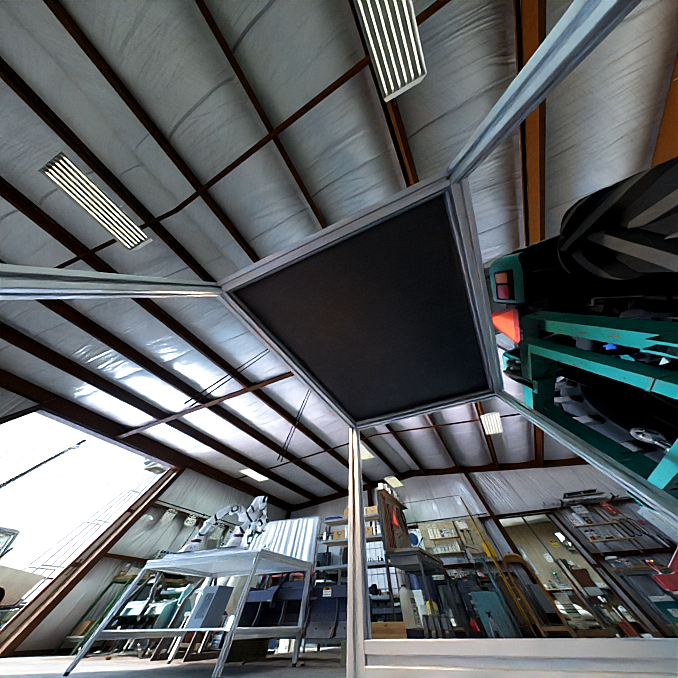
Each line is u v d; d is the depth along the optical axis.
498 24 1.778
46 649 3.060
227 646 1.428
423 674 0.287
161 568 2.284
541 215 2.439
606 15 0.154
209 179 2.629
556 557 6.910
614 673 0.242
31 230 2.804
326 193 2.614
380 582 3.798
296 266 0.511
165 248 3.097
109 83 2.060
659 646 0.246
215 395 4.753
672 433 0.711
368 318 0.600
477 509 6.024
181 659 2.302
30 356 3.756
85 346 3.764
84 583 3.592
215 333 3.912
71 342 3.695
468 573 4.906
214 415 5.090
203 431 5.431
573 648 0.264
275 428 5.620
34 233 2.826
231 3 1.808
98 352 3.869
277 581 6.203
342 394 0.796
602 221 0.472
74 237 2.930
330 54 1.934
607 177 2.297
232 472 6.551
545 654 0.268
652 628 3.591
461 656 0.292
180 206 2.681
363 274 0.525
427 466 7.468
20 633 2.891
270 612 2.598
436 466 7.395
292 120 2.112
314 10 1.794
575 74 1.886
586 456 0.462
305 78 2.032
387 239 0.478
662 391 0.363
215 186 2.670
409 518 6.461
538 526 7.771
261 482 7.083
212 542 5.512
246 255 3.224
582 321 0.502
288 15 1.818
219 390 4.671
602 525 4.824
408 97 2.062
